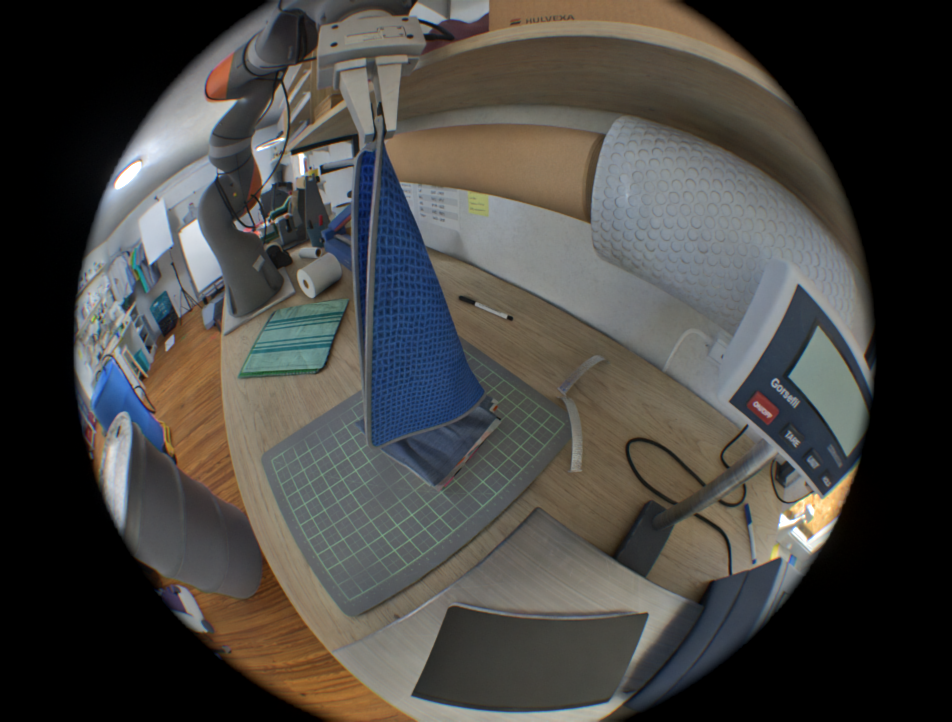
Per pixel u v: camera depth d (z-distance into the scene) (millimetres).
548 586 190
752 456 116
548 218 545
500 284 704
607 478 331
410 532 279
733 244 123
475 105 443
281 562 208
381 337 222
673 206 152
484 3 214
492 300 648
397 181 178
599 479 331
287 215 850
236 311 608
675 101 121
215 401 1345
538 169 256
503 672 99
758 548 140
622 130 159
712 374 398
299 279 649
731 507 236
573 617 152
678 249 169
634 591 163
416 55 122
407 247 207
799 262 73
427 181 425
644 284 454
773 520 162
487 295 664
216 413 1272
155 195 975
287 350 509
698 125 153
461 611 156
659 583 189
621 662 79
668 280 206
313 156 1420
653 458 344
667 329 453
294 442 358
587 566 201
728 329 183
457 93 310
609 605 158
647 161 151
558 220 530
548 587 189
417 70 170
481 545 272
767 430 85
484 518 298
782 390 72
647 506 262
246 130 284
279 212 1109
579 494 318
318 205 981
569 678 79
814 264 58
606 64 105
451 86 259
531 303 642
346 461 347
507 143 267
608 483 325
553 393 450
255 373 457
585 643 114
